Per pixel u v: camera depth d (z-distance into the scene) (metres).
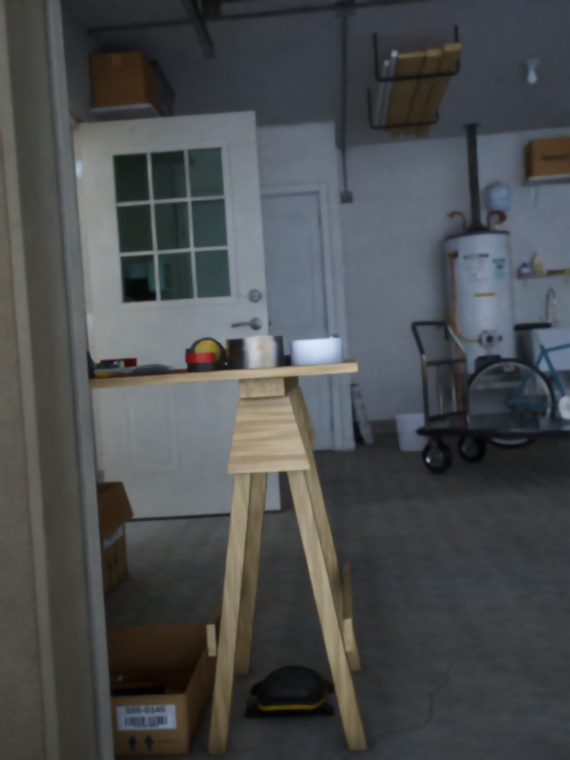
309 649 2.206
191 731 1.700
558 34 4.898
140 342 4.103
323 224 6.363
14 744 1.162
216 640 1.660
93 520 1.326
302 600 2.641
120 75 4.331
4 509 1.151
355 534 3.525
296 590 2.755
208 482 4.113
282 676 1.872
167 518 4.151
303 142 6.367
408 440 6.139
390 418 7.287
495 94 5.996
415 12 4.428
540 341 5.999
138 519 4.175
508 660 2.048
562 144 6.826
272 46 4.775
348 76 5.383
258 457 1.624
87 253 4.152
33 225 1.173
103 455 4.128
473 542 3.258
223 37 4.596
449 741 1.655
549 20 4.672
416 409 7.268
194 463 4.113
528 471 4.896
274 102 5.833
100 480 4.186
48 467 1.172
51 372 1.207
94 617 1.307
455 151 7.169
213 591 2.807
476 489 4.410
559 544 3.147
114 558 2.953
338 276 6.383
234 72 5.168
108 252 4.095
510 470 4.974
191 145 4.055
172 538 3.679
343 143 7.025
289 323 6.420
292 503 4.340
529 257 7.154
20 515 1.150
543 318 7.163
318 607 1.636
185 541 3.602
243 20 4.383
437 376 5.124
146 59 4.438
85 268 4.156
